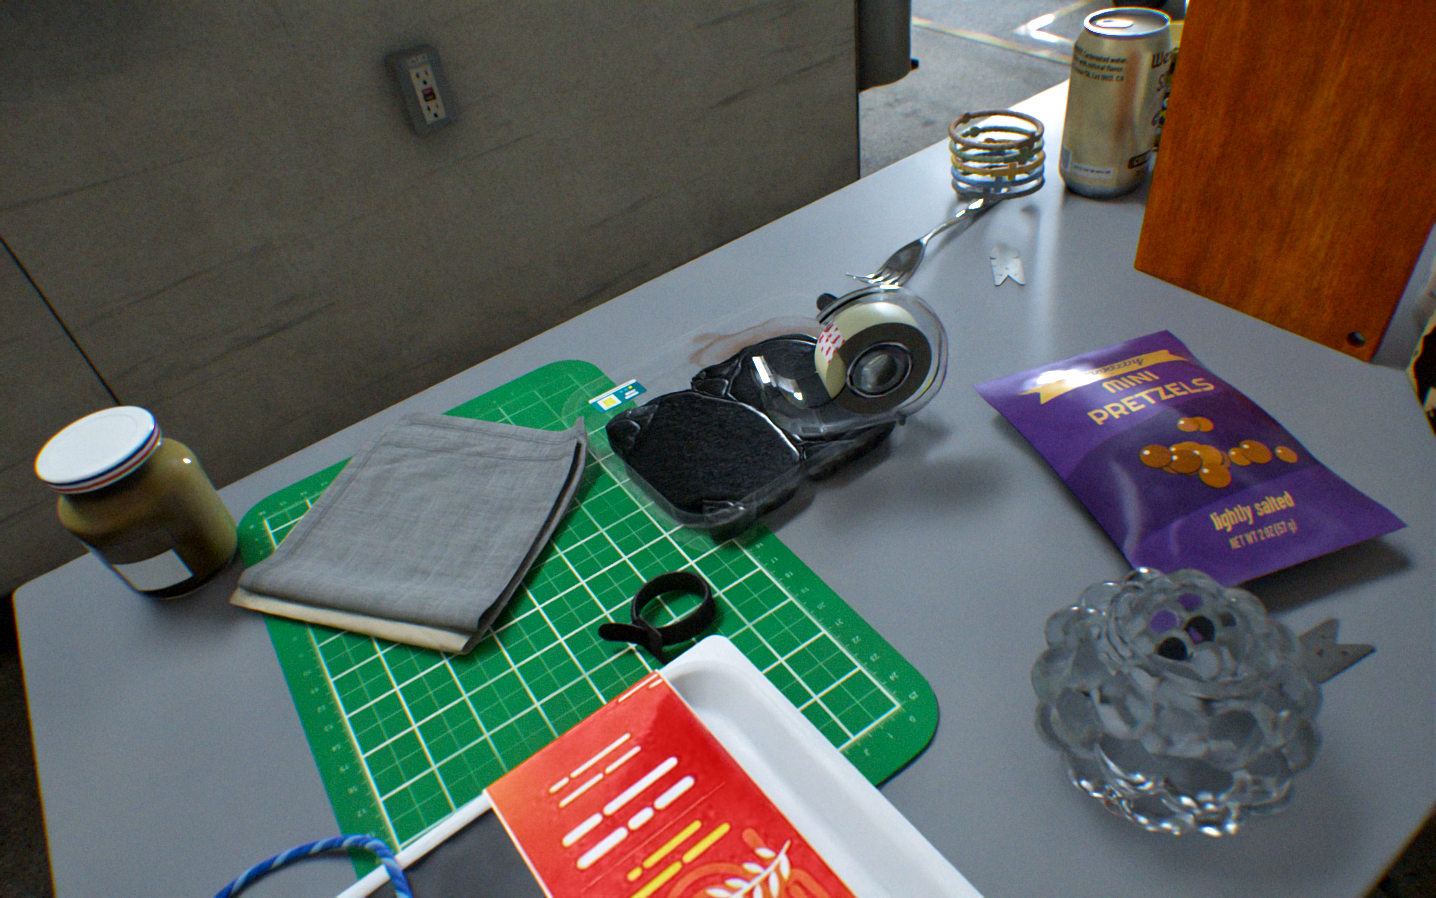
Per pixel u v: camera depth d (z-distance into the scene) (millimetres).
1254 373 528
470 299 1684
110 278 1318
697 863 330
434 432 567
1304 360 531
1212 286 580
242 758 417
